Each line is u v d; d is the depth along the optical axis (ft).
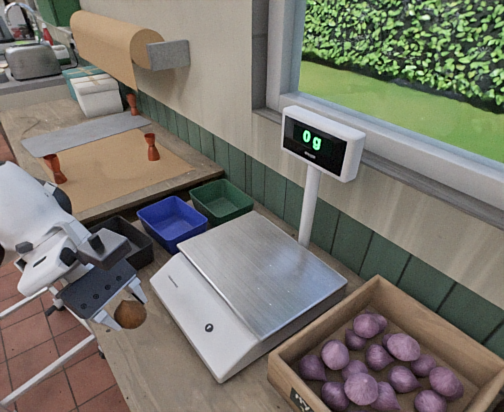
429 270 2.167
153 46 3.201
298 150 2.176
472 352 1.900
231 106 3.249
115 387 4.565
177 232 3.158
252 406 1.927
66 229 1.427
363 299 2.290
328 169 2.027
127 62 3.496
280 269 2.351
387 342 1.984
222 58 3.041
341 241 2.763
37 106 5.600
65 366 4.799
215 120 3.610
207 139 3.949
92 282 1.572
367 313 2.251
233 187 3.398
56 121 5.060
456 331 1.938
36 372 4.722
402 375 1.882
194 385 2.024
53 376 4.679
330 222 2.773
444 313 2.209
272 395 1.977
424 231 2.079
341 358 1.842
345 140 1.831
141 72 4.748
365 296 2.281
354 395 1.708
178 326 2.356
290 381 1.748
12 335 5.193
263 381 2.045
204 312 2.198
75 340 5.135
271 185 3.260
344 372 1.938
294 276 2.299
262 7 2.531
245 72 2.858
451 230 1.928
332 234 2.816
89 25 4.148
